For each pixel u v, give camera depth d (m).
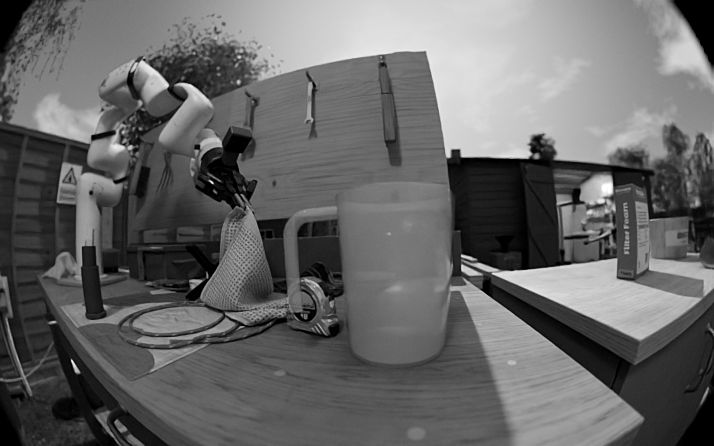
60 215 0.833
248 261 0.322
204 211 0.788
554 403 0.087
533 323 0.347
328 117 0.690
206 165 0.385
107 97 0.345
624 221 0.269
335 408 0.128
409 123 0.637
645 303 0.143
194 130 0.405
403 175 0.639
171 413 0.094
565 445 0.052
